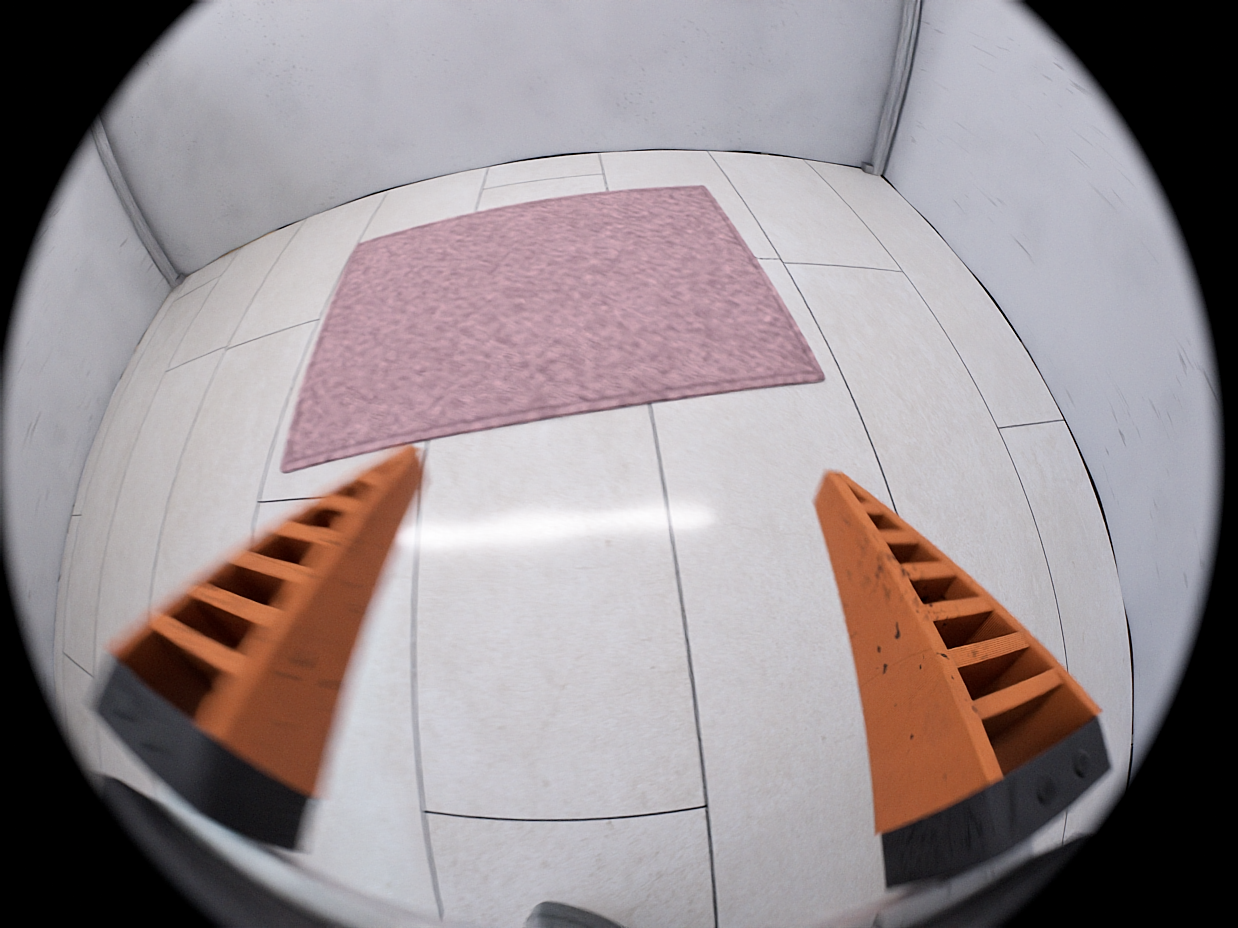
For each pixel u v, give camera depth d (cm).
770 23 40.4
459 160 59.6
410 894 17.0
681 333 39.0
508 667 26.1
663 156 60.4
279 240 58.1
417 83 45.7
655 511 31.2
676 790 21.8
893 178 59.0
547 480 32.7
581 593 28.5
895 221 52.3
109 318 40.7
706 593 28.1
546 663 26.2
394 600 28.3
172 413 39.3
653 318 40.1
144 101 21.7
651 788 21.9
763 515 30.7
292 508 32.0
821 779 21.1
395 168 58.4
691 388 35.9
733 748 22.9
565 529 30.8
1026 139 25.7
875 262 46.1
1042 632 23.0
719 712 24.2
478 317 41.2
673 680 25.4
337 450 34.3
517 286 43.3
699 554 29.5
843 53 42.4
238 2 17.9
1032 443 32.4
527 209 51.6
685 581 28.6
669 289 42.1
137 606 26.1
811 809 20.1
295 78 37.0
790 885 17.1
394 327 41.5
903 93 45.8
